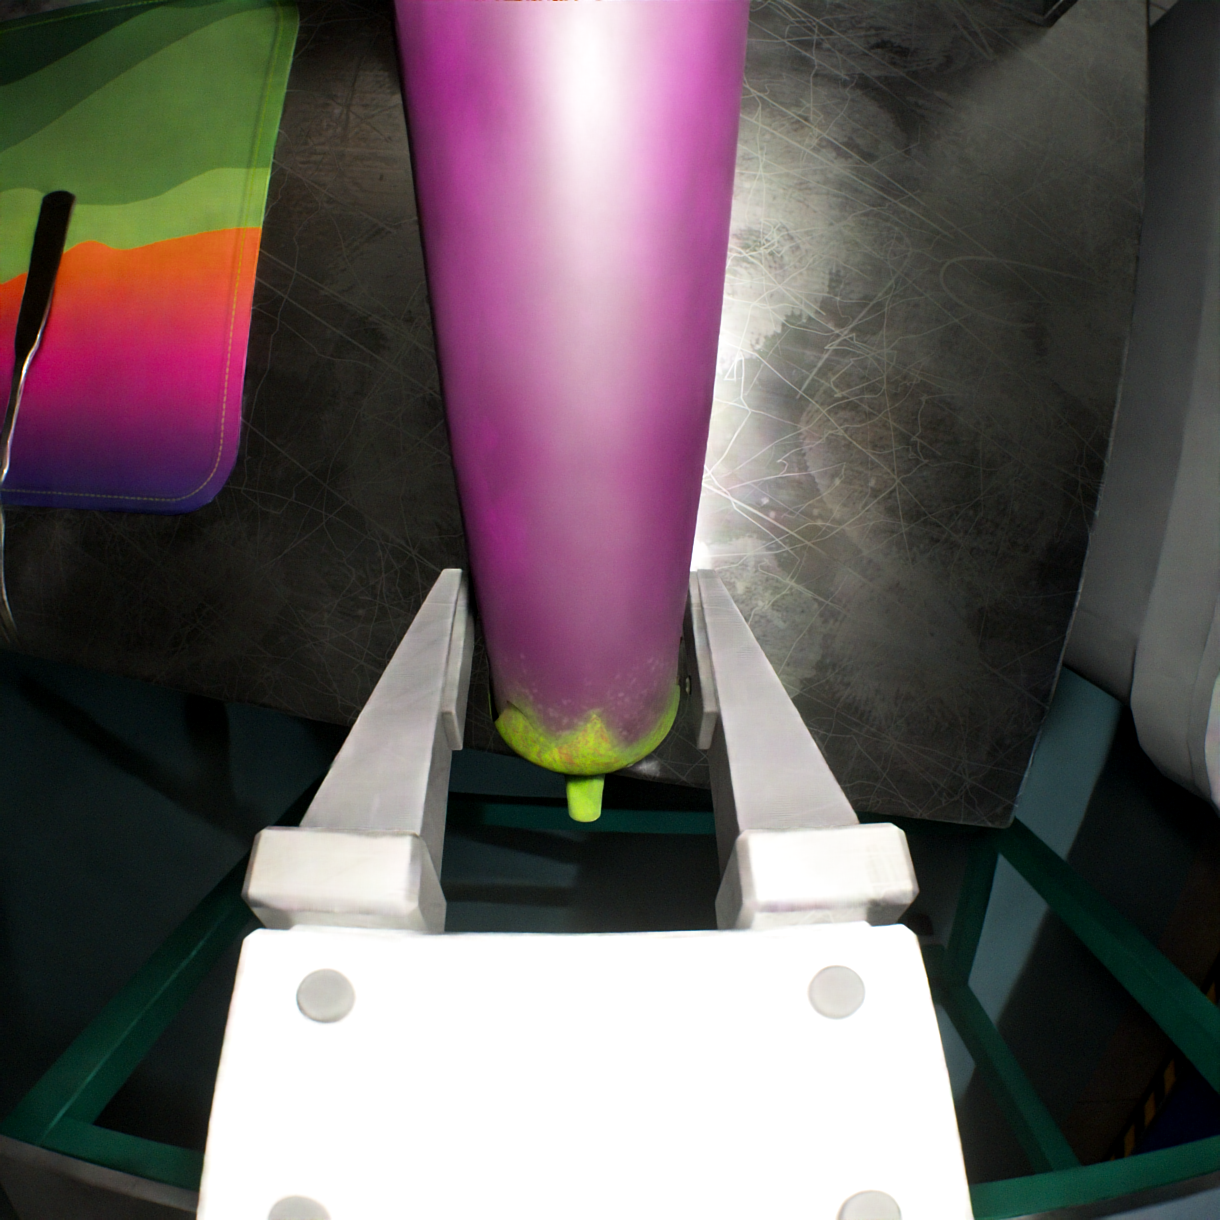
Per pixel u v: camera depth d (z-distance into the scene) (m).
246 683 0.304
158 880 1.260
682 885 1.237
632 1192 0.065
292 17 0.253
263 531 0.293
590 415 0.100
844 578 0.292
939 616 0.294
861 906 0.093
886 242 0.269
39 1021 1.339
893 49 0.254
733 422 0.283
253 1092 0.069
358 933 0.094
